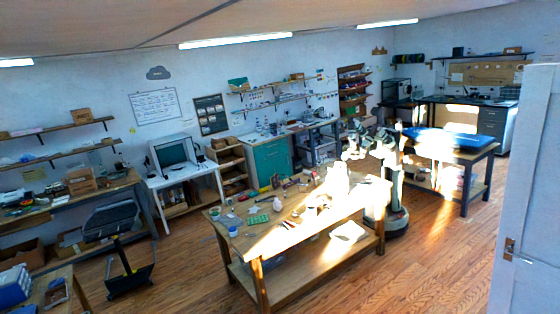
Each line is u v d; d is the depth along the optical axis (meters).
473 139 3.541
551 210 1.456
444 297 2.597
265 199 2.853
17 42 1.555
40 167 3.659
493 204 3.808
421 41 6.148
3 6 0.807
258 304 2.422
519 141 1.458
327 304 2.680
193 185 4.491
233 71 4.736
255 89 4.795
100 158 3.985
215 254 3.563
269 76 5.116
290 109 5.484
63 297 2.046
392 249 3.253
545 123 1.368
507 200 1.586
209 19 1.552
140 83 4.042
